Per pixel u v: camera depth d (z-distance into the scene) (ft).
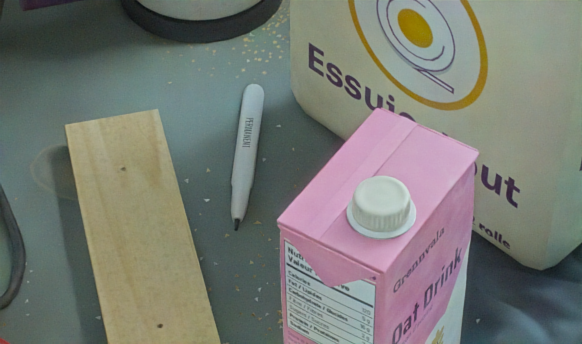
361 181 2.240
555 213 2.747
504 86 2.622
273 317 2.858
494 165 2.772
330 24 2.928
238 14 3.416
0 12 3.332
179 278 2.847
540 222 2.776
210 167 3.136
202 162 3.147
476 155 2.273
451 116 2.791
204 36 3.402
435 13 2.658
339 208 2.204
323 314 2.283
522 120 2.635
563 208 2.747
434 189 2.227
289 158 3.153
